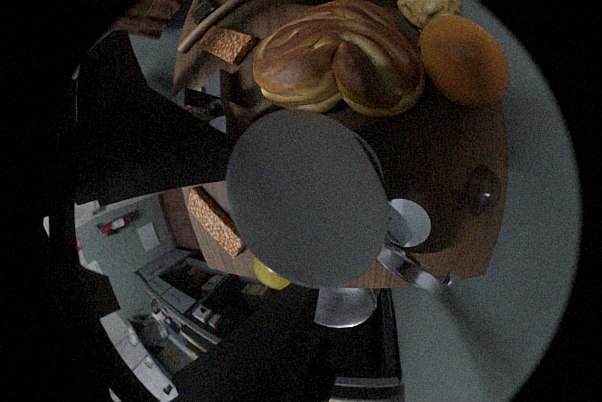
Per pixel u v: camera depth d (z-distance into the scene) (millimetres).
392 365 394
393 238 149
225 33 97
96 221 706
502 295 84
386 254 90
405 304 517
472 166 99
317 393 128
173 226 1810
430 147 111
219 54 112
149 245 1450
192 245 1772
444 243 134
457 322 172
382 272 167
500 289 91
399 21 62
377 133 122
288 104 111
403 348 417
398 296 637
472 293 154
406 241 146
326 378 156
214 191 196
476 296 141
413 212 135
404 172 127
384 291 811
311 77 84
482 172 88
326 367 189
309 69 79
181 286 1407
